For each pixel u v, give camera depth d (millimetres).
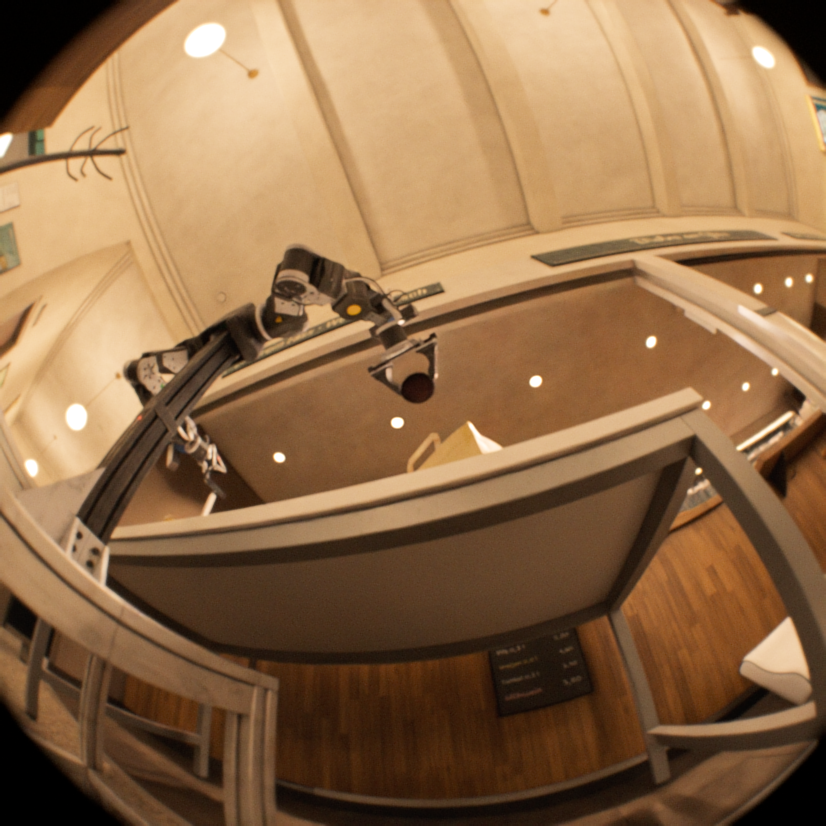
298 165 2068
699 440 302
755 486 219
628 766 384
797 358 553
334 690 886
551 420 2825
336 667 970
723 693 402
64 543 165
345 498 390
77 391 2917
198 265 2425
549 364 2487
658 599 814
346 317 622
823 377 427
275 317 661
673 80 1331
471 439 634
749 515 212
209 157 1831
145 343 2769
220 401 1823
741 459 251
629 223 2201
